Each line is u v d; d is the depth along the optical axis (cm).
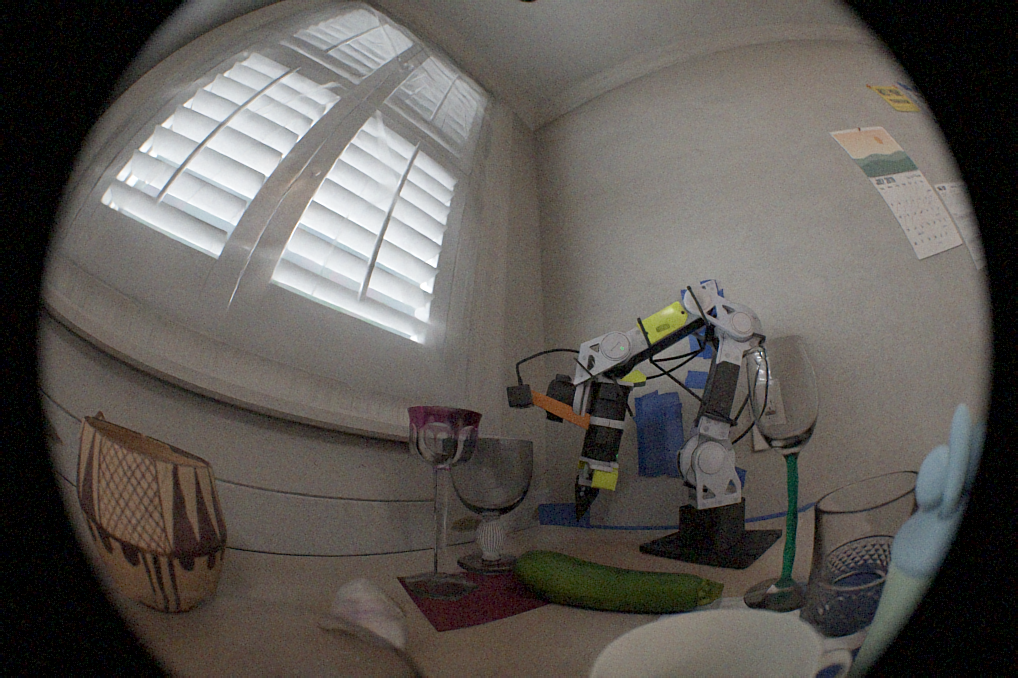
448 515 41.9
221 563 7.5
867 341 27.5
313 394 31.1
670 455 49.7
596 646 12.9
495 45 84.4
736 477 28.0
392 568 26.7
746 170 52.3
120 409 9.3
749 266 49.2
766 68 46.0
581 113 104.5
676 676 5.6
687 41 66.1
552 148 108.2
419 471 40.5
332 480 29.9
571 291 79.4
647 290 64.8
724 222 55.0
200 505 7.4
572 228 86.3
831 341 33.9
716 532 25.7
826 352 34.4
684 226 62.0
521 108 115.1
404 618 12.1
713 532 26.0
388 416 39.1
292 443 27.3
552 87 105.6
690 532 32.3
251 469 22.2
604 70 93.3
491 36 79.8
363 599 11.1
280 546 21.4
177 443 15.3
